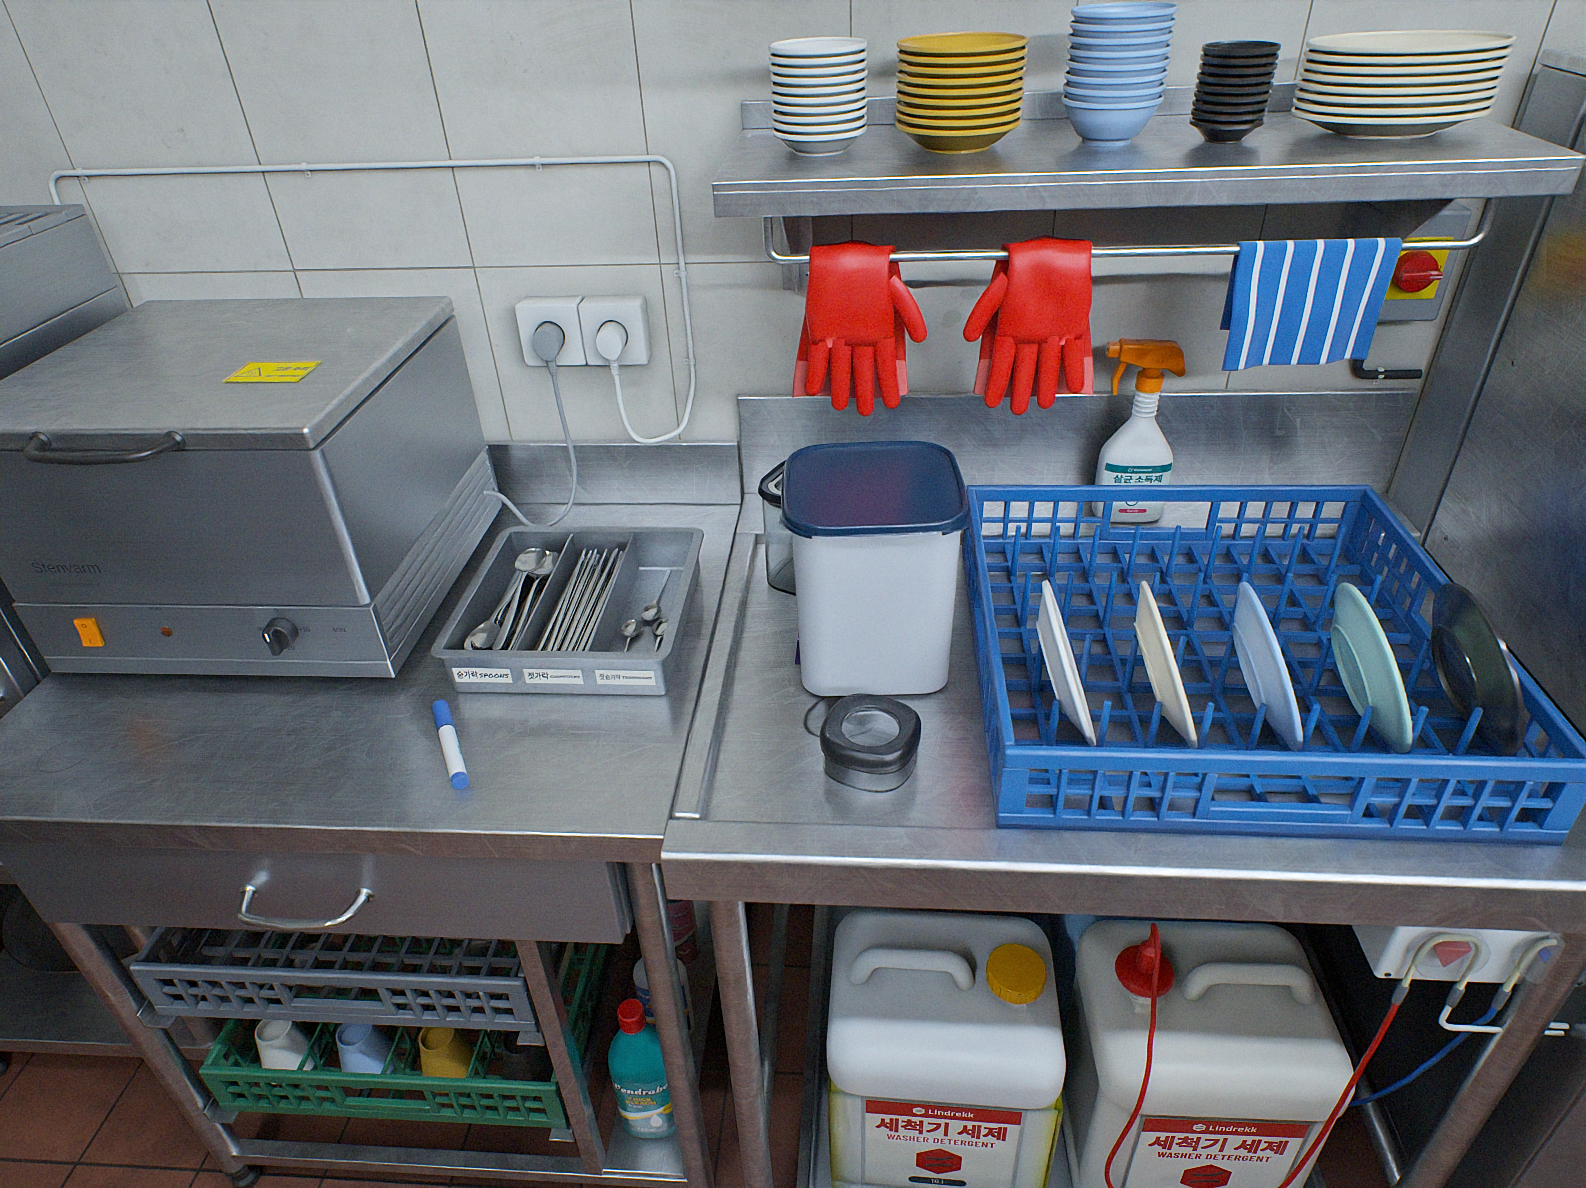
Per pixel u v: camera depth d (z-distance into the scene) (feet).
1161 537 4.318
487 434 4.837
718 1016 5.700
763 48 3.814
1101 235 4.103
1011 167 3.205
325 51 3.938
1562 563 3.443
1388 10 3.598
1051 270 3.323
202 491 3.377
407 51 3.915
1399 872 2.847
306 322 4.051
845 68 3.274
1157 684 3.130
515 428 4.807
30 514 3.485
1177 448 4.548
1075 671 3.547
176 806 3.357
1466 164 3.031
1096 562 4.335
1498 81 3.179
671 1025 3.923
